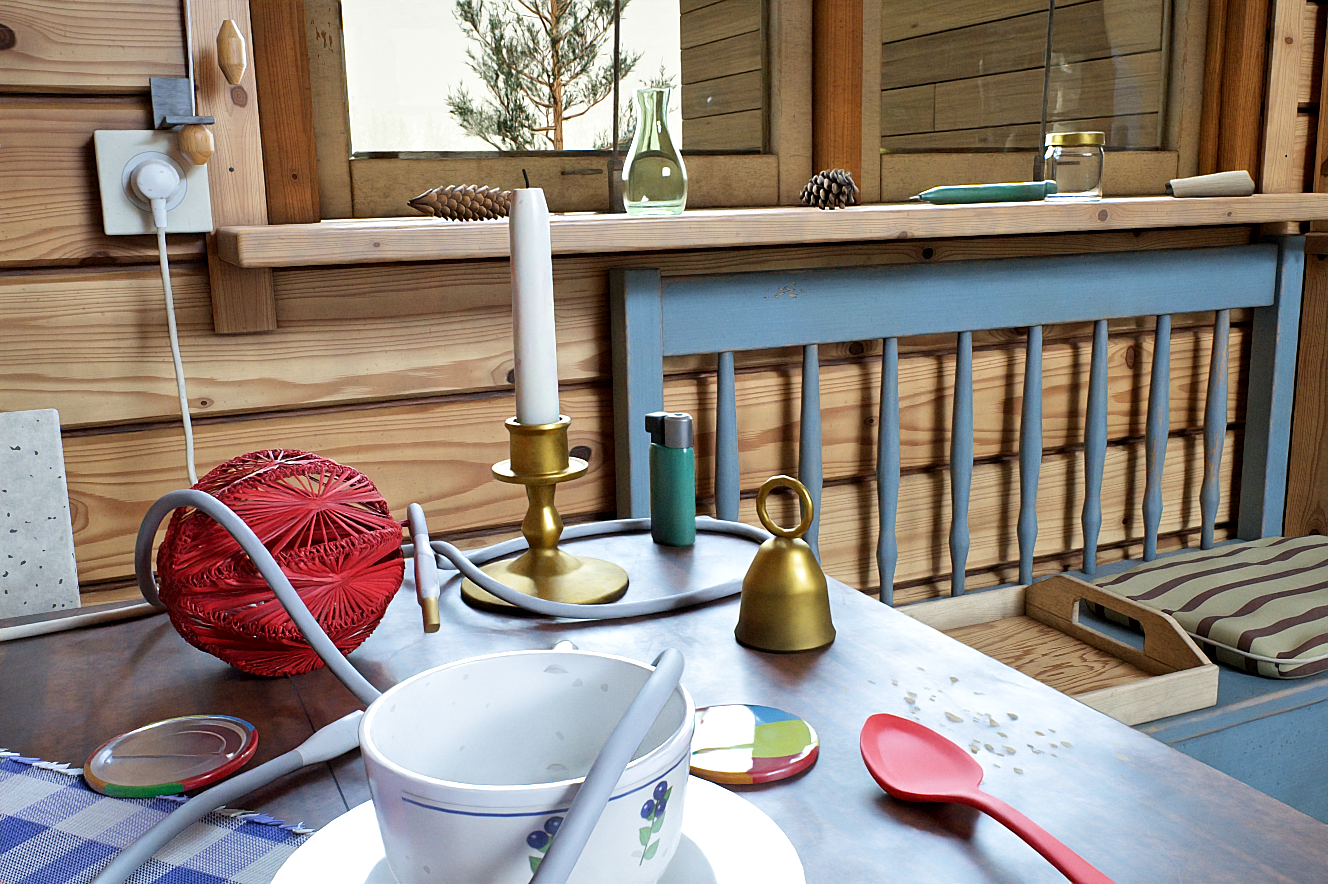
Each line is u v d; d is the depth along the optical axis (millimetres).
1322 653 1177
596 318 1218
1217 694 1150
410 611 570
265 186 1066
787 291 1251
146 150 990
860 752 416
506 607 562
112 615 563
